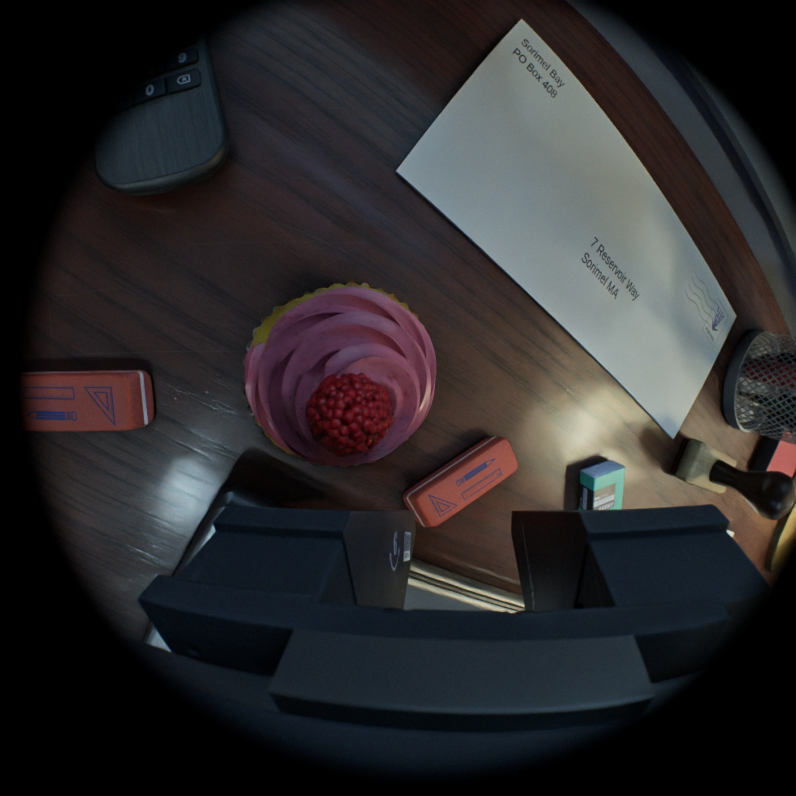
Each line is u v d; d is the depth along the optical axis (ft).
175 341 0.409
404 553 0.382
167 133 0.319
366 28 0.411
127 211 0.364
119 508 0.414
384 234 0.473
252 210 0.413
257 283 0.430
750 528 1.042
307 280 0.450
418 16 0.429
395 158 0.459
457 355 0.542
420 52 0.441
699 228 0.684
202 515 0.454
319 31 0.393
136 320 0.389
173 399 0.419
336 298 0.330
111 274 0.370
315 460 0.380
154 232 0.379
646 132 0.595
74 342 0.367
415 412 0.326
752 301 0.801
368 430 0.244
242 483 0.466
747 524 1.023
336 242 0.454
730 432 0.860
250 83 0.382
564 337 0.605
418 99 0.453
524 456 0.622
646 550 0.169
